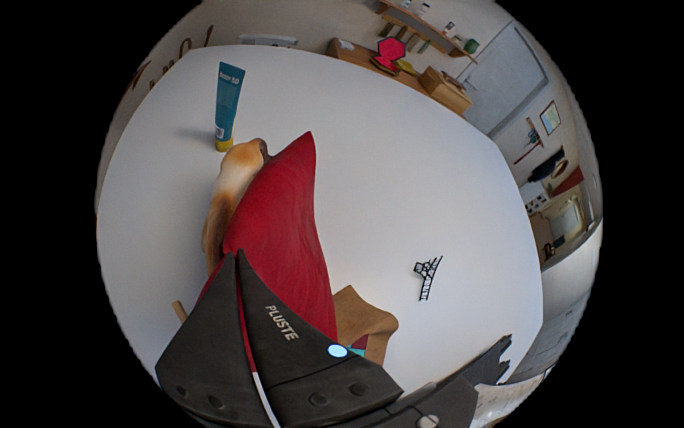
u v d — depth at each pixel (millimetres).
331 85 559
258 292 77
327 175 403
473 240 528
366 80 671
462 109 1105
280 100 443
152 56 260
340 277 329
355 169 441
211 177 300
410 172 518
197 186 282
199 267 238
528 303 595
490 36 738
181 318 105
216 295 66
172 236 231
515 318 503
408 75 1036
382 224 409
